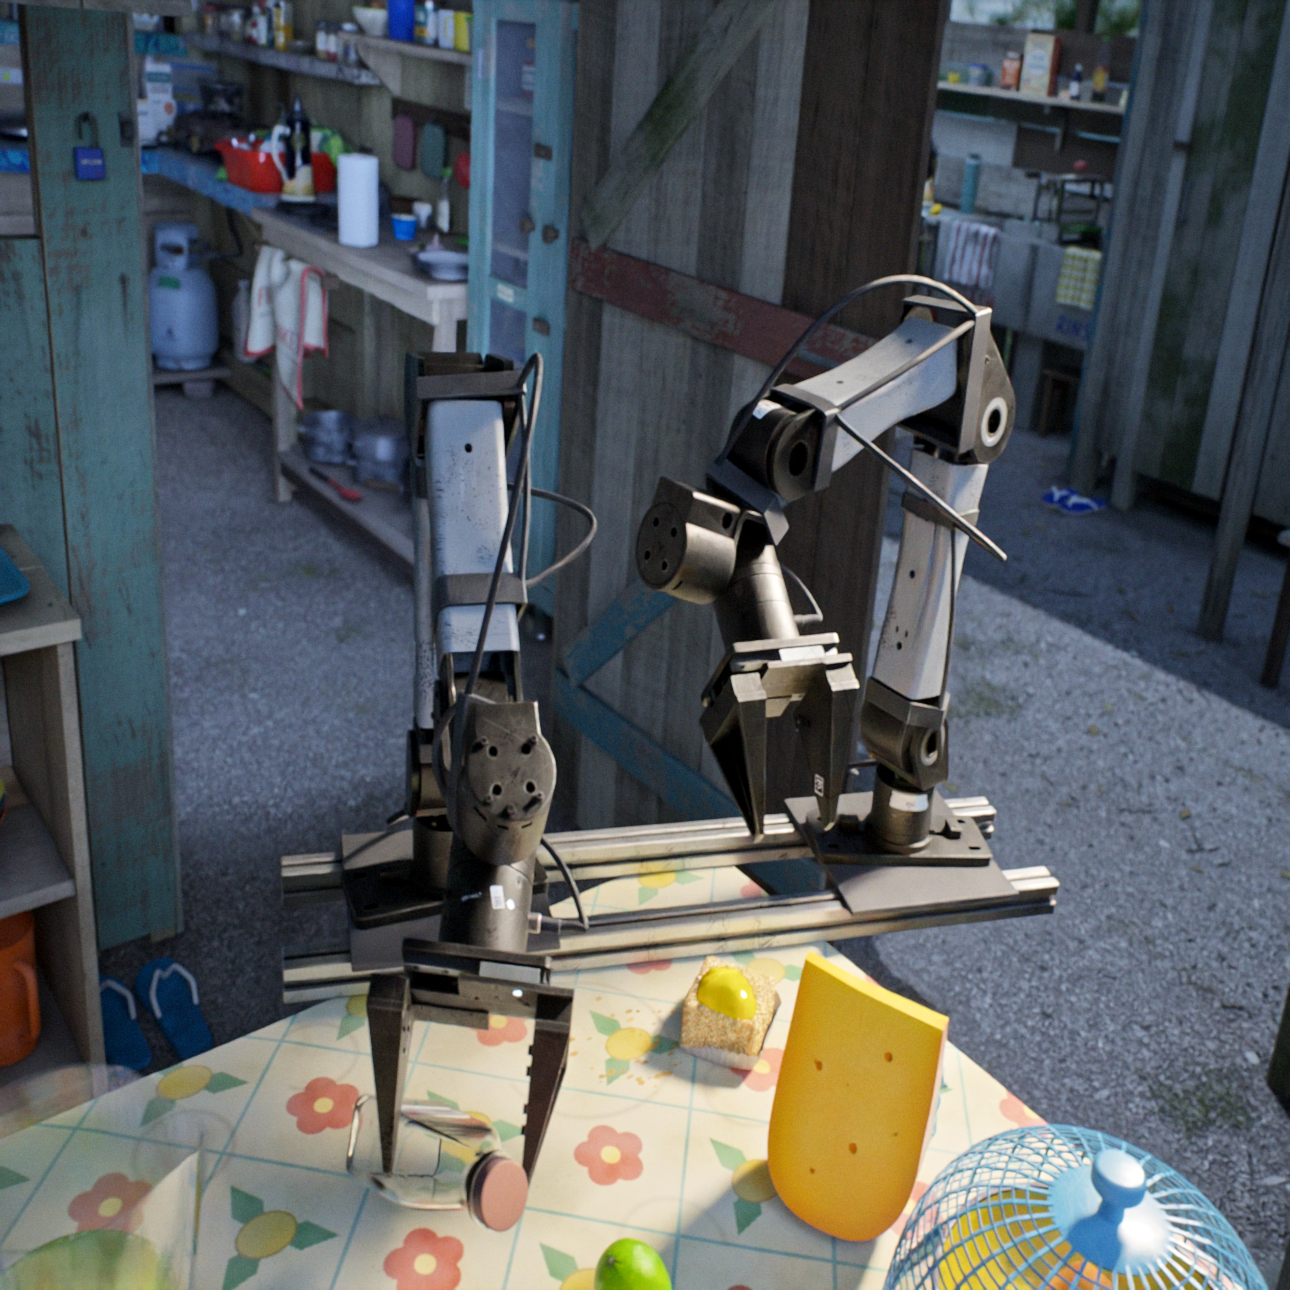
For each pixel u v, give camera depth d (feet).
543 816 2.778
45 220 6.651
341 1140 3.259
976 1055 8.079
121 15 6.624
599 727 9.240
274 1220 3.031
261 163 15.079
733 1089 3.546
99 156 6.666
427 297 11.498
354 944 3.714
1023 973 8.843
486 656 3.295
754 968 4.010
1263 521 17.816
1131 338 17.762
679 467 8.209
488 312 11.216
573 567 9.326
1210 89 16.402
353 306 16.440
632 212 8.226
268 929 8.492
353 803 9.888
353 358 16.486
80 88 6.592
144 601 7.534
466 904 2.851
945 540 4.008
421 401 3.238
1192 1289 2.861
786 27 6.966
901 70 6.402
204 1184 3.101
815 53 6.829
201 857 9.106
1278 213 15.950
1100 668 13.380
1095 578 15.696
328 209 14.247
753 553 3.467
